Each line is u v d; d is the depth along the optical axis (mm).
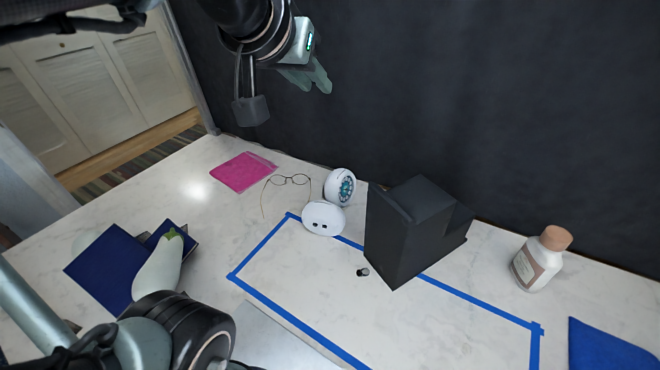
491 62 474
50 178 1102
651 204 469
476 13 451
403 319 507
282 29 223
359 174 817
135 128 2696
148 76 2658
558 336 466
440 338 478
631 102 405
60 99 2149
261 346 476
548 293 525
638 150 435
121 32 141
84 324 538
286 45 242
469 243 627
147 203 811
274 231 694
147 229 728
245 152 978
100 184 2128
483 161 591
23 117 2003
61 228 752
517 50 446
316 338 491
